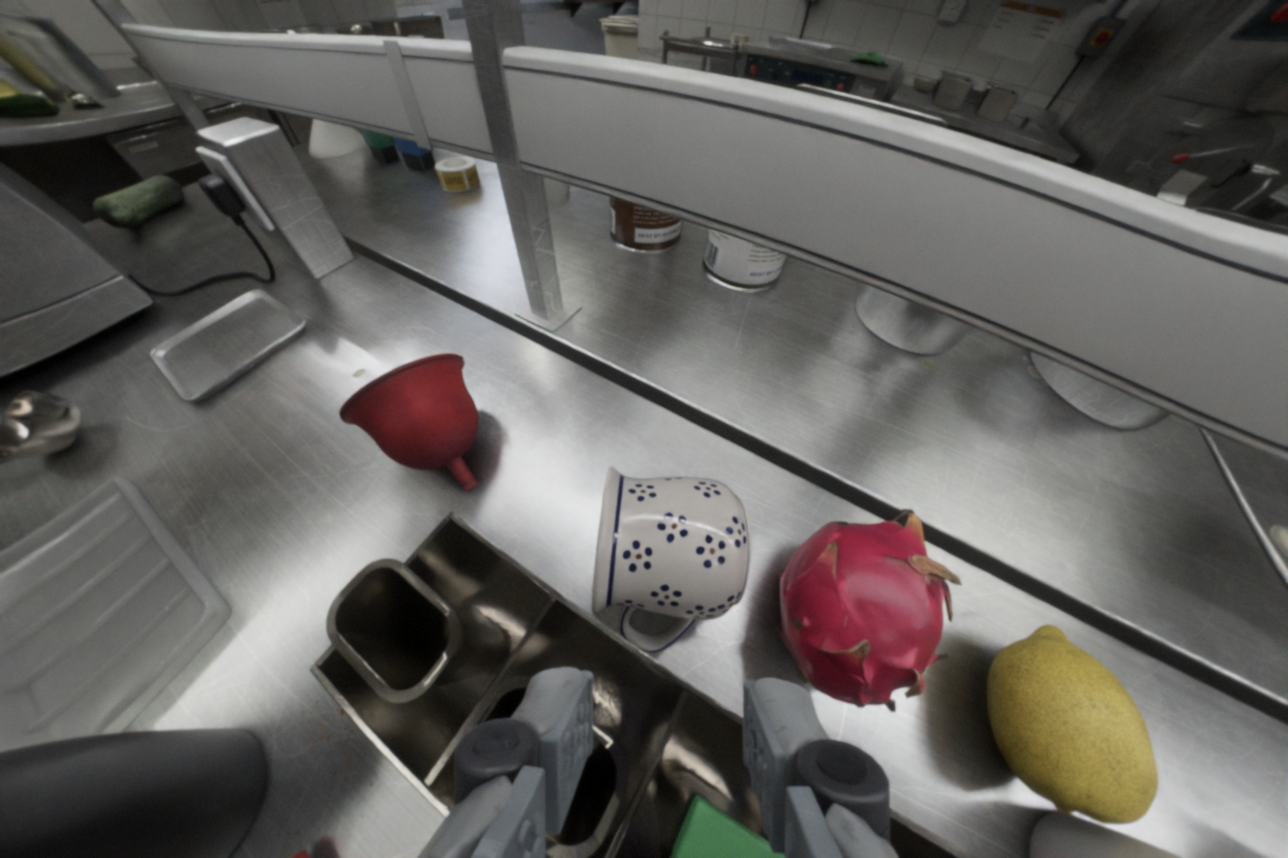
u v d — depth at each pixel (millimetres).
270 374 342
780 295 466
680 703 165
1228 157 1044
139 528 241
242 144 314
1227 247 116
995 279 168
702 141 197
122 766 116
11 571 214
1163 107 1071
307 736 184
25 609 202
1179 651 234
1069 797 150
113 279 340
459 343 381
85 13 1143
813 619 185
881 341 425
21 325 298
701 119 189
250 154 324
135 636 200
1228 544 286
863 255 195
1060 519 296
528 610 233
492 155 281
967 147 143
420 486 283
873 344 420
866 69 1473
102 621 202
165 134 1102
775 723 58
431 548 206
